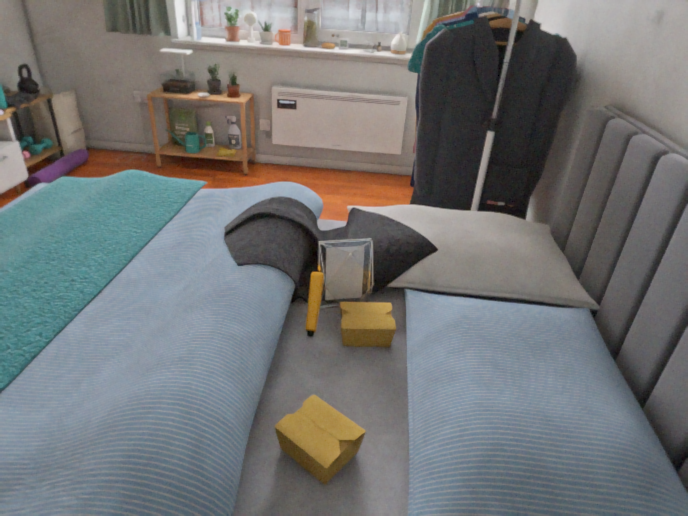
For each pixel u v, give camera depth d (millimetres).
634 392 1139
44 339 1041
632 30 1487
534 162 1895
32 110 3534
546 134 1831
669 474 818
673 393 1000
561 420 854
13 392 914
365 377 1108
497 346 1020
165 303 1149
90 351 1018
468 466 798
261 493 845
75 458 735
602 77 1660
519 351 1012
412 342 1132
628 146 1274
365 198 3459
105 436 740
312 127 3691
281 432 885
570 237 1580
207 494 702
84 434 770
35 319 1093
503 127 1840
